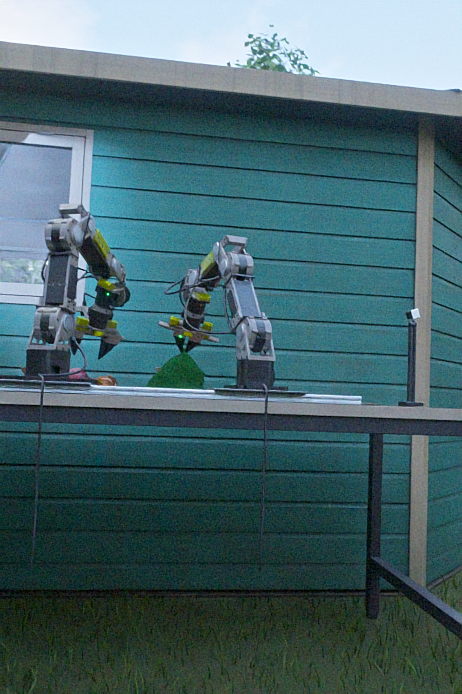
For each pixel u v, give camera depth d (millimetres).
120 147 2547
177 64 2421
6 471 2412
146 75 2401
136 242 2533
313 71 10421
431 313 2750
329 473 2590
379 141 2704
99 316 1883
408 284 2683
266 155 2630
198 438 2526
